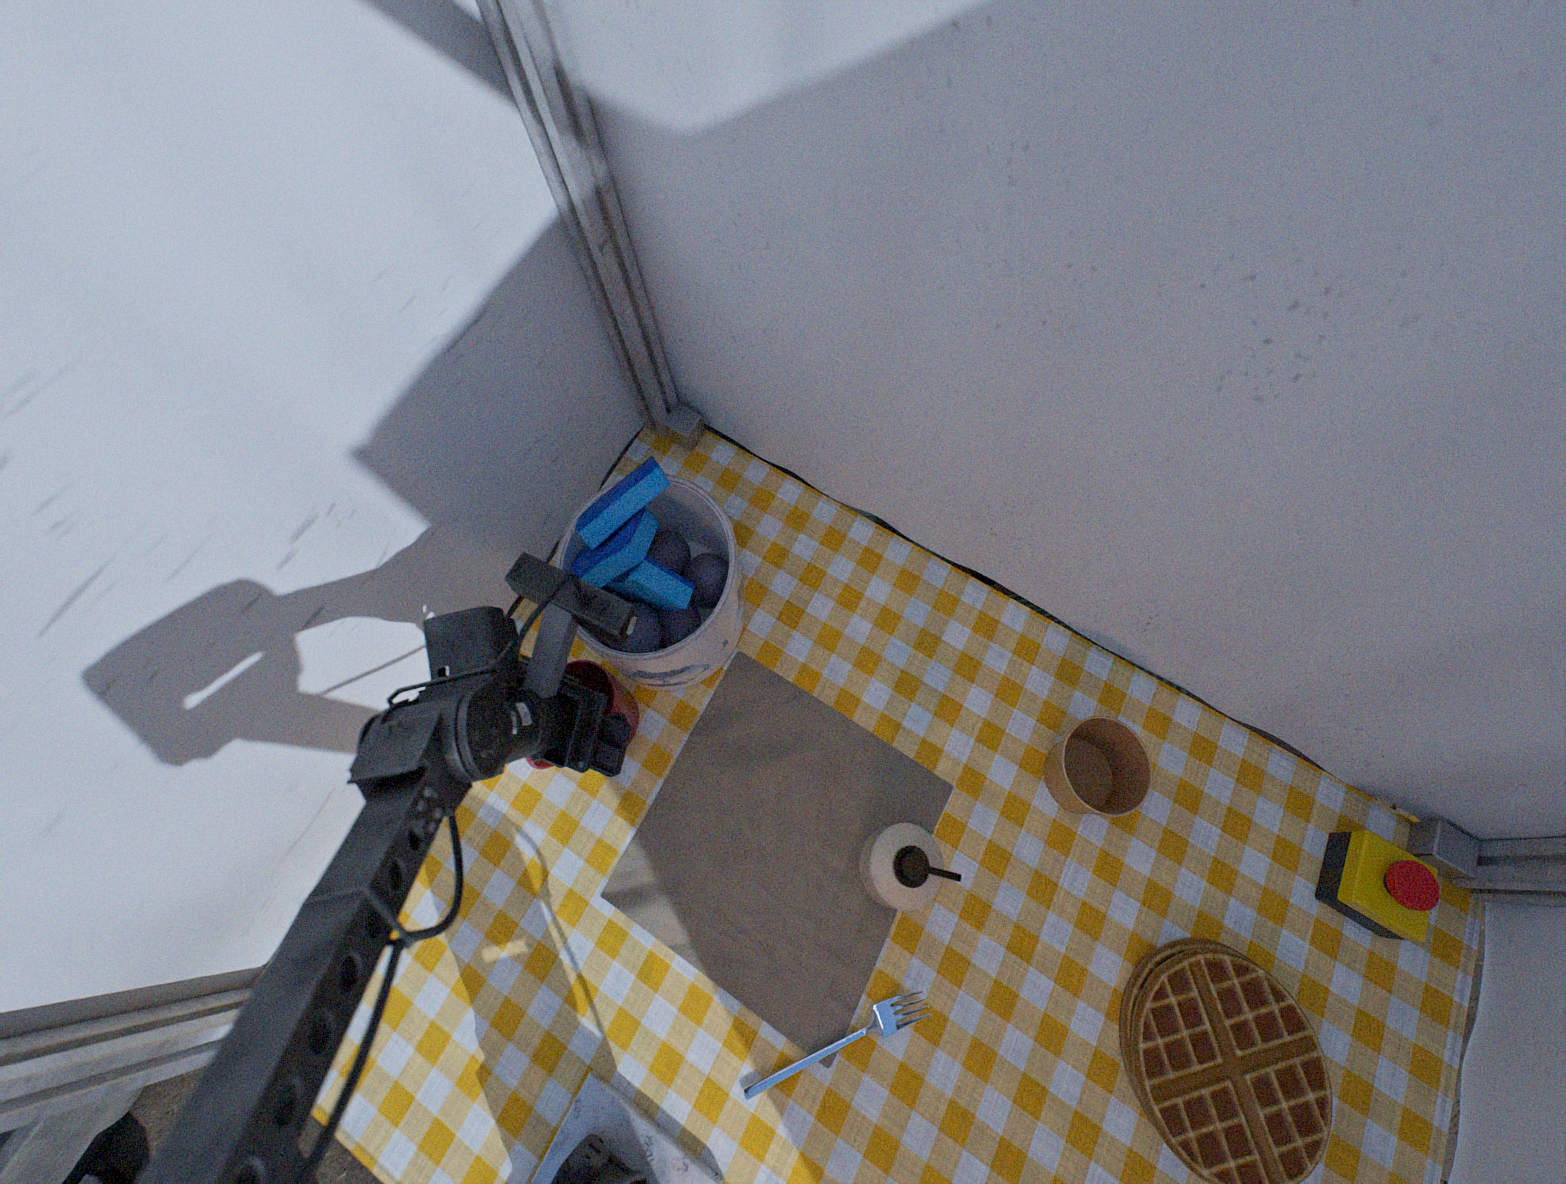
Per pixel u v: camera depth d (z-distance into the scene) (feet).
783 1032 2.142
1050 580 2.427
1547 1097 1.822
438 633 1.701
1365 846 2.132
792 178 1.609
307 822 2.142
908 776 2.411
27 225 1.049
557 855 2.349
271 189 1.328
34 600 1.269
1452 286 1.057
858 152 1.441
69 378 1.163
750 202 1.744
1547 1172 1.761
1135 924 2.227
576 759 2.038
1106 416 1.673
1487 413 1.172
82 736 1.436
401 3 1.393
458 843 1.619
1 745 1.307
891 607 2.641
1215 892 2.255
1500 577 1.412
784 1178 2.012
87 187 1.092
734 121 1.565
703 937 2.244
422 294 1.721
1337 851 2.232
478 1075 2.124
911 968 2.199
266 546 1.623
